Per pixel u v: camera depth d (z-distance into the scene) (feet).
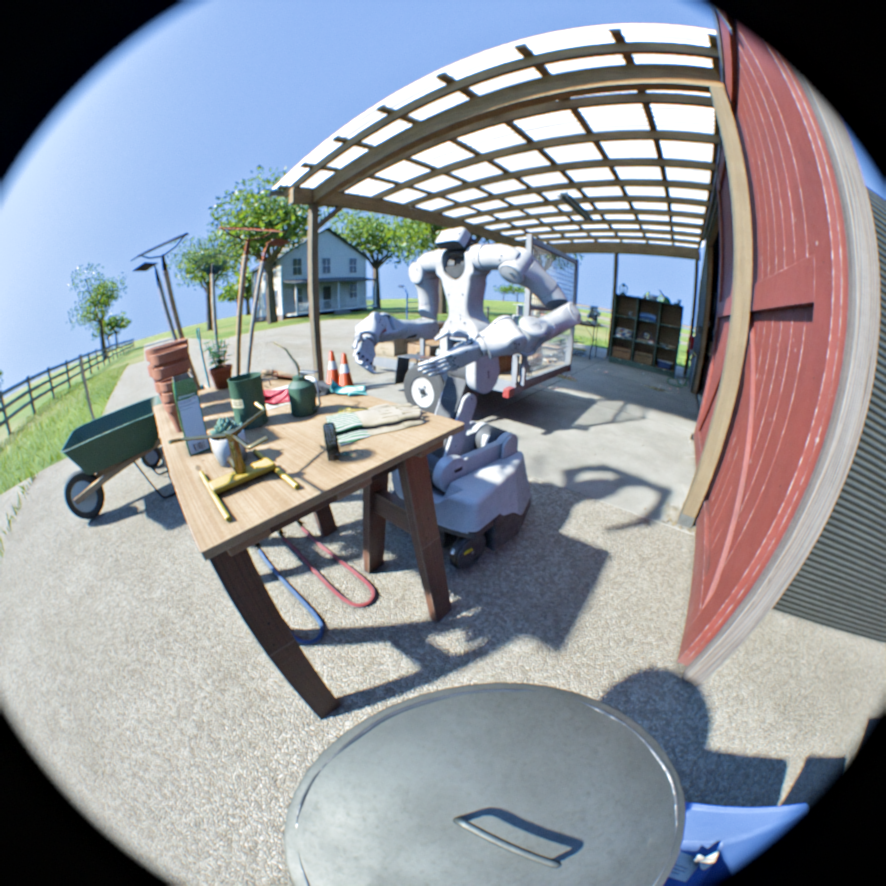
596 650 3.127
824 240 0.792
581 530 5.214
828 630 1.864
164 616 3.011
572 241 20.397
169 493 5.697
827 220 0.641
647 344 19.634
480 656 3.212
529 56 2.875
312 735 2.175
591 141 5.838
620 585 4.025
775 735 1.112
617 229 15.093
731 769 1.103
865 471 1.522
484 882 0.318
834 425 1.120
